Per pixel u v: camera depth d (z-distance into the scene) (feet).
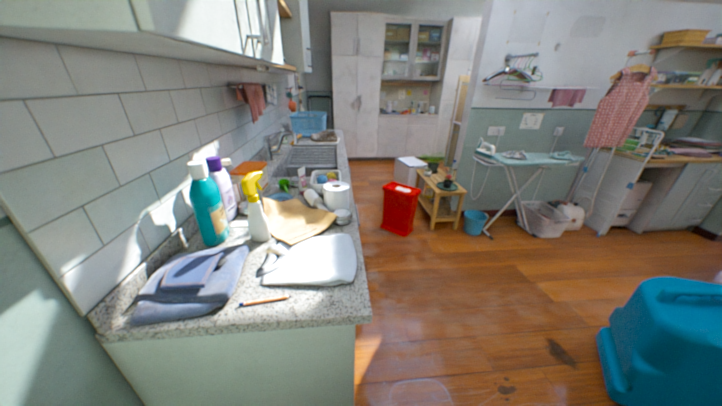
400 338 4.879
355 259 2.464
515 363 4.500
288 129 8.610
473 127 7.831
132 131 2.058
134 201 2.051
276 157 5.637
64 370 1.543
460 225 8.780
